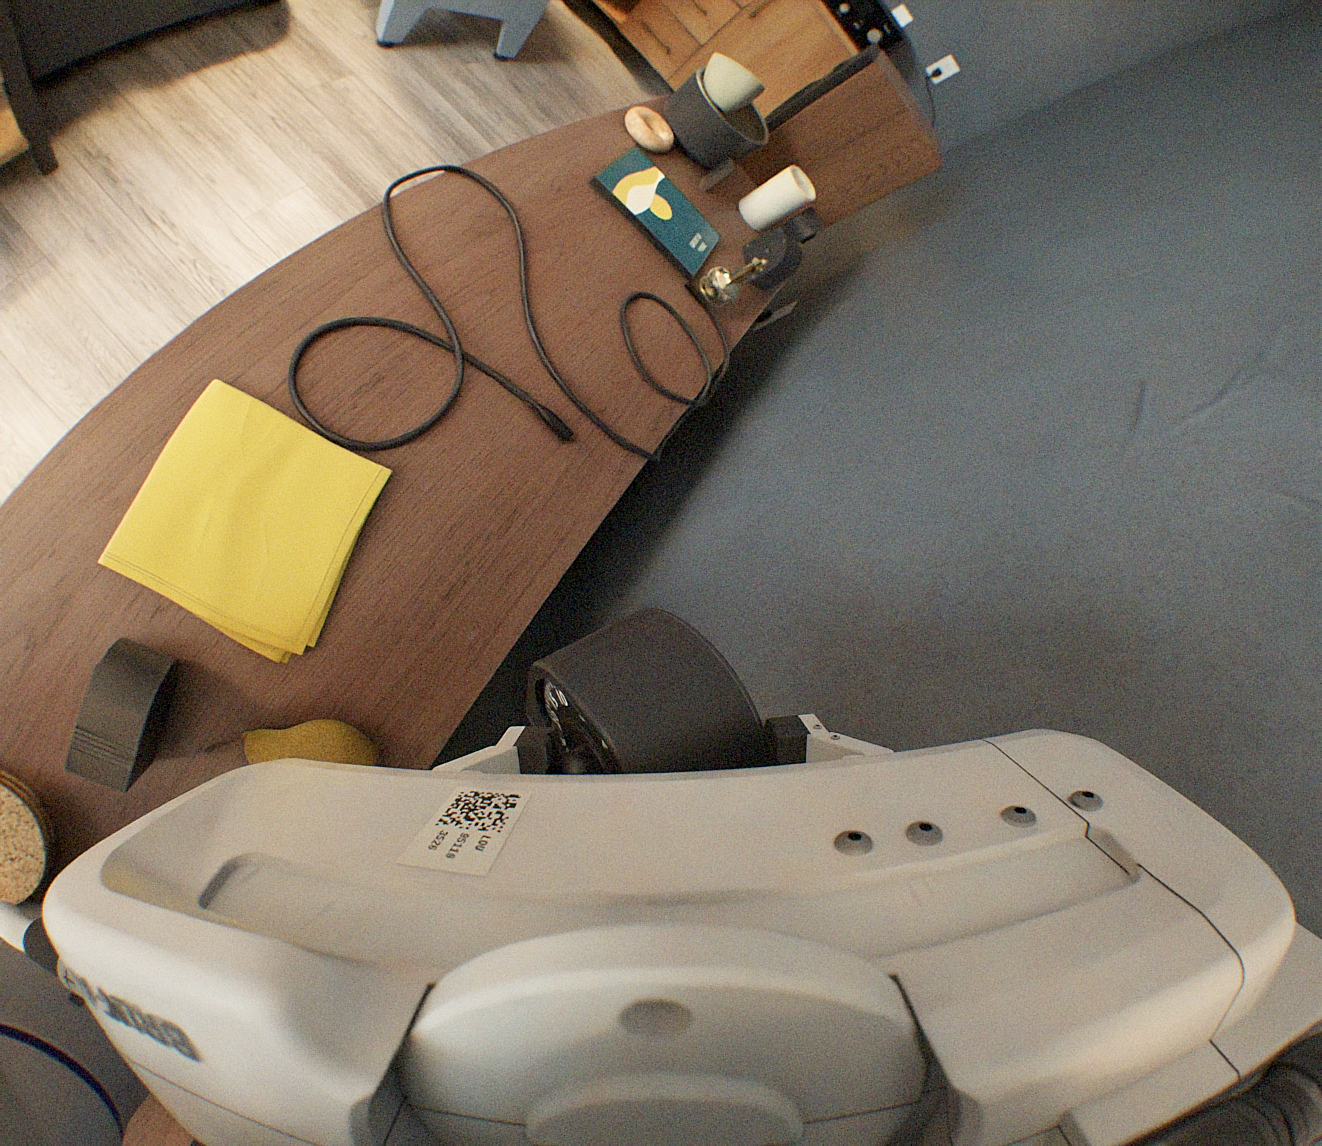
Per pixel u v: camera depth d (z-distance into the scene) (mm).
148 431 272
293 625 330
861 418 555
